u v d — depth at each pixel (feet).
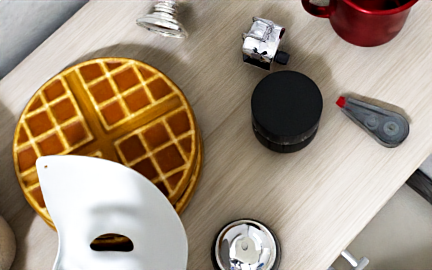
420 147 1.944
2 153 2.045
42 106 1.955
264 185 1.942
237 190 1.943
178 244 1.643
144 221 1.753
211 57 2.103
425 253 4.447
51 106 1.954
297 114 1.835
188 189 1.895
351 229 1.876
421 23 2.086
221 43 2.118
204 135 2.012
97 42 2.156
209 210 1.929
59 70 2.131
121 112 1.933
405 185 4.621
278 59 1.977
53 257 1.917
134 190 1.739
